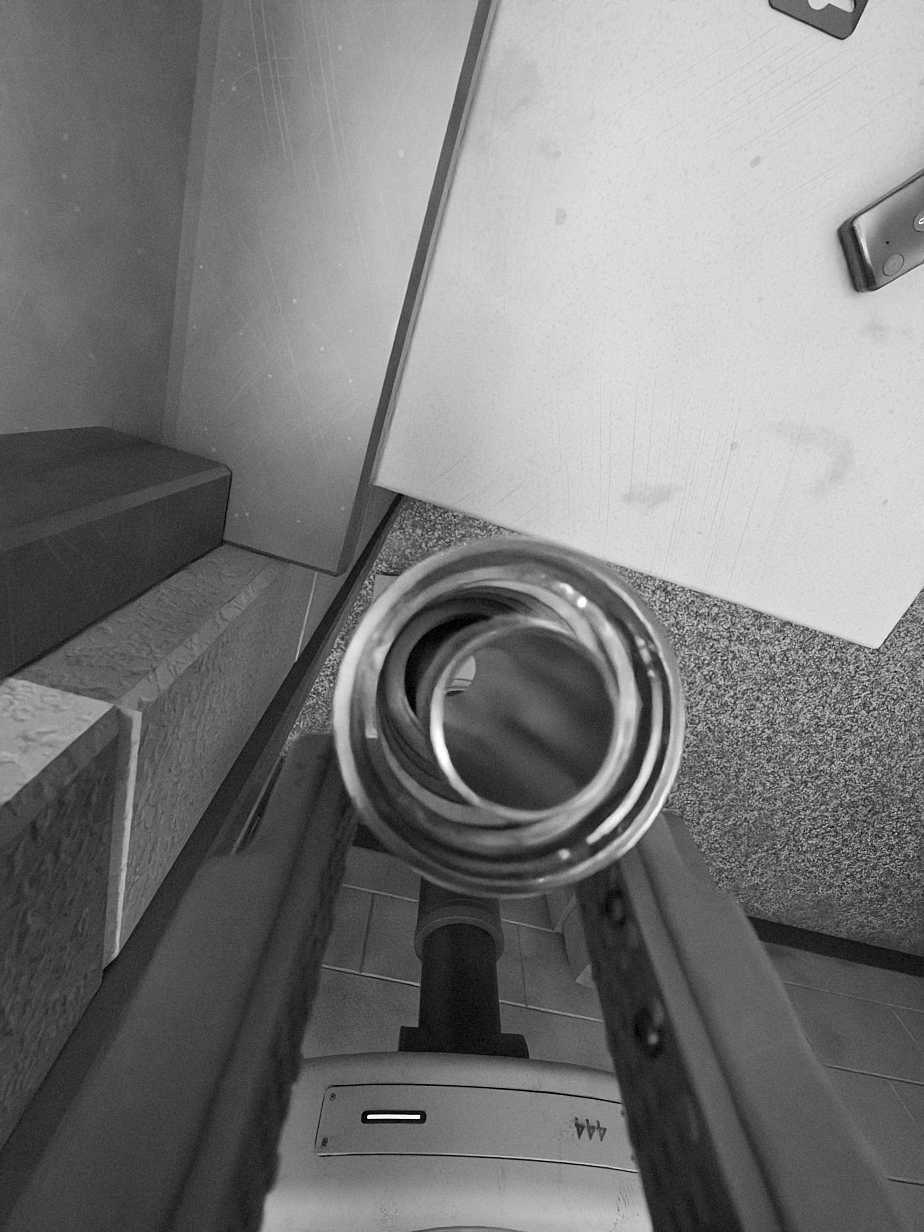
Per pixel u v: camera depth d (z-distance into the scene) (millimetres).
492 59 216
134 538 165
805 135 226
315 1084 423
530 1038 1212
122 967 181
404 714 105
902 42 214
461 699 156
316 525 240
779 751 1506
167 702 155
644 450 280
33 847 107
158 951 51
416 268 201
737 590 313
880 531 299
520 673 102
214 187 189
